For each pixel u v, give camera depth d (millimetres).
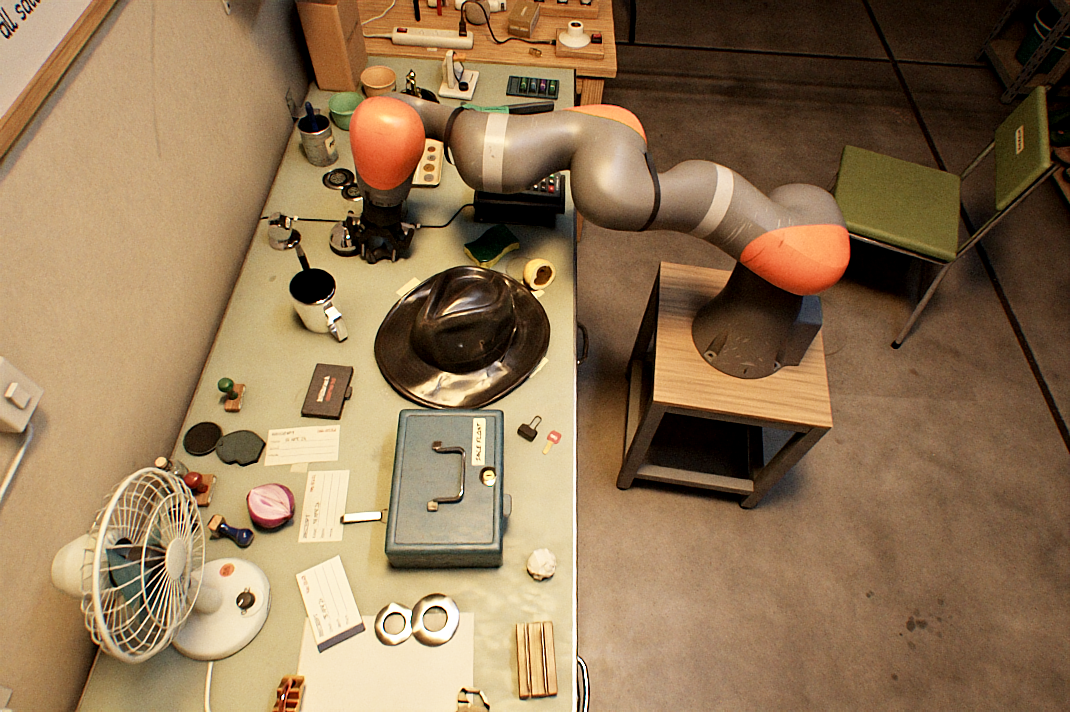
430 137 1196
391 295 1321
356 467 1112
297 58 1628
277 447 1124
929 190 2045
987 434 2088
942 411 2127
